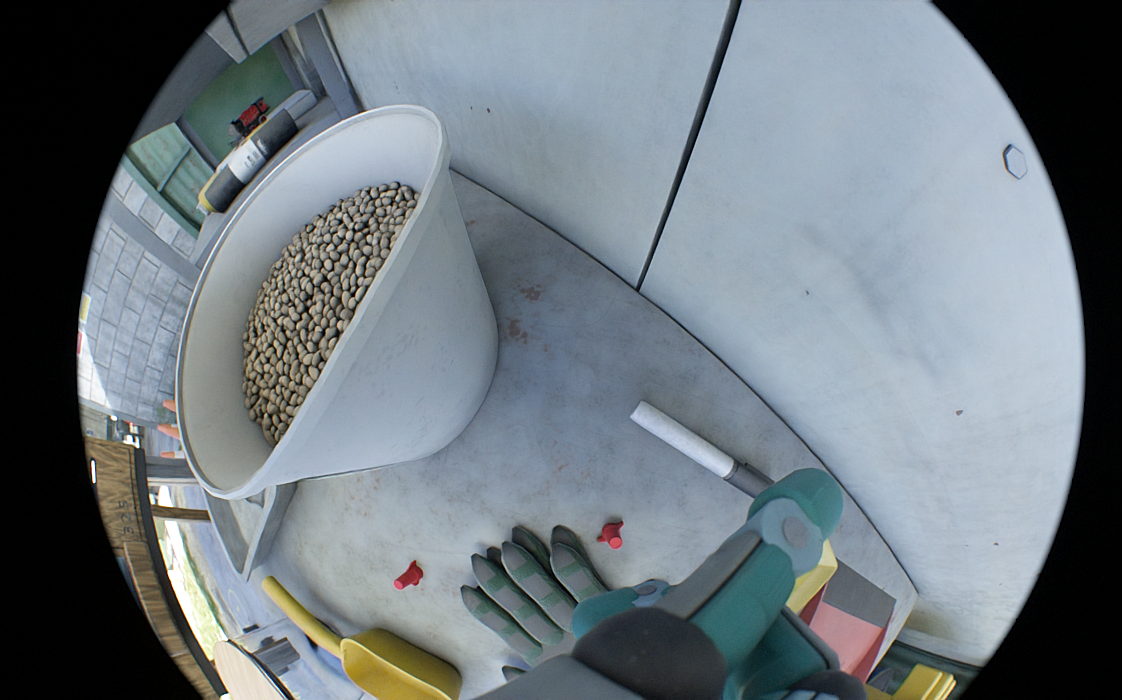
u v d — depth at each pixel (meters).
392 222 0.135
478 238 0.252
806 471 0.052
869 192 0.058
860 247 0.077
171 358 0.630
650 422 0.192
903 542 0.138
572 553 0.164
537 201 0.238
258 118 0.203
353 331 0.056
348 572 0.159
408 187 0.140
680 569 0.175
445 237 0.094
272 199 0.100
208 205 0.154
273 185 0.094
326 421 0.062
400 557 0.170
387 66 0.159
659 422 0.191
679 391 0.215
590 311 0.232
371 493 0.184
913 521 0.117
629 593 0.064
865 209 0.064
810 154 0.068
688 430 0.193
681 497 0.192
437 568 0.170
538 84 0.121
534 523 0.185
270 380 0.105
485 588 0.152
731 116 0.079
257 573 0.132
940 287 0.050
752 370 0.203
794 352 0.154
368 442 0.093
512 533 0.179
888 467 0.128
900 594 0.134
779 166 0.082
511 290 0.236
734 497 0.191
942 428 0.073
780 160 0.080
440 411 0.139
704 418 0.209
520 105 0.145
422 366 0.102
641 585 0.070
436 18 0.087
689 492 0.193
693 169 0.116
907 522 0.125
